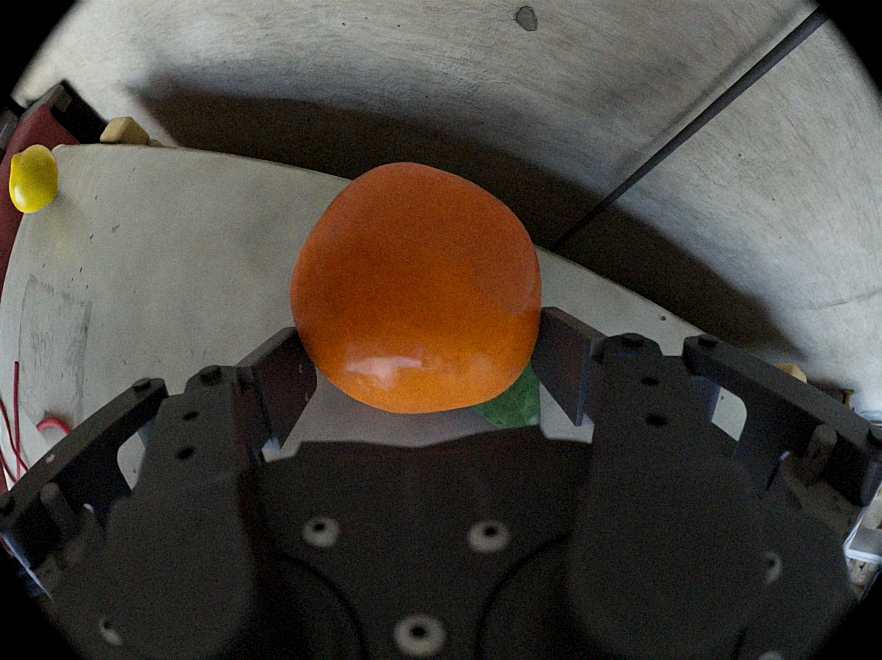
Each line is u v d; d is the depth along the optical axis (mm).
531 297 81
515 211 343
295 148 332
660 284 358
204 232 129
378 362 72
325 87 216
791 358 324
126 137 141
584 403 72
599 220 294
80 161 116
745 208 167
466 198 75
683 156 164
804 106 56
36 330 100
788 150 93
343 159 338
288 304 131
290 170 139
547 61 143
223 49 158
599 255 362
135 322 119
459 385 78
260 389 65
